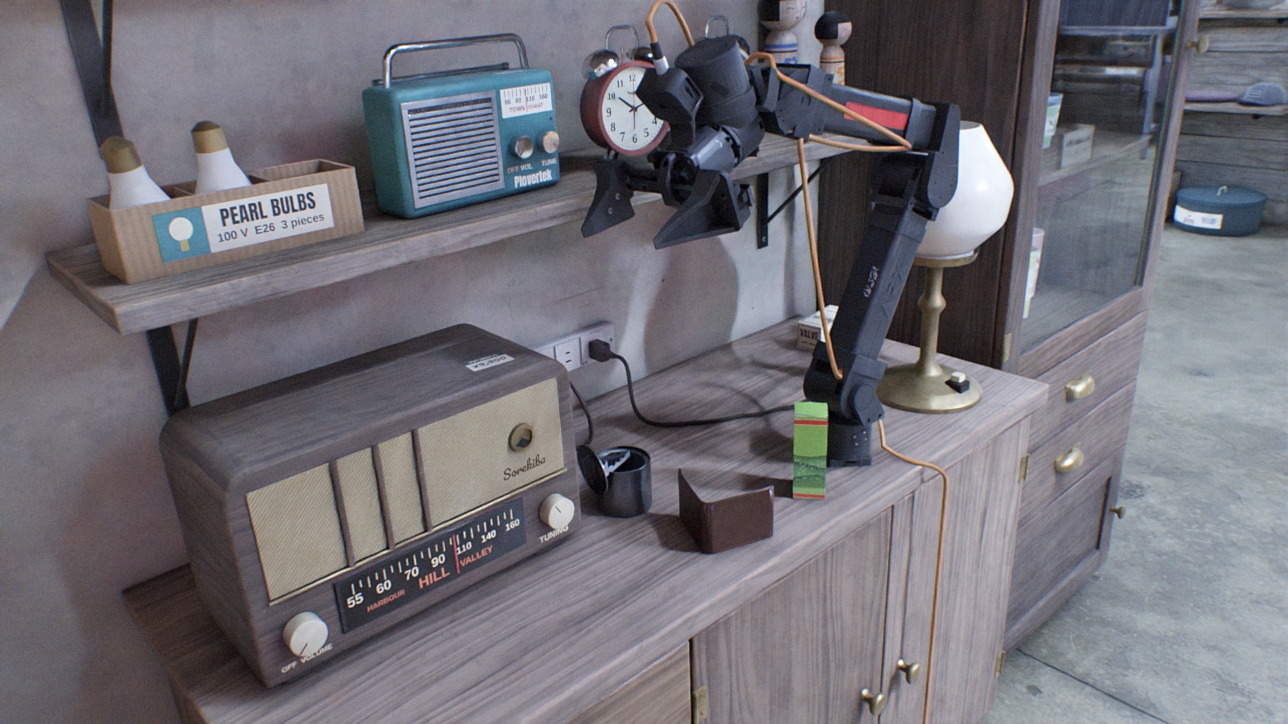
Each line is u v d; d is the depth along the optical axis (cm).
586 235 86.4
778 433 125.3
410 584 89.3
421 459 86.2
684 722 96.7
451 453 88.8
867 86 149.9
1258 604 202.8
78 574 96.5
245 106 95.9
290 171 89.0
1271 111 428.8
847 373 109.2
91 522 96.1
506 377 91.2
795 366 146.0
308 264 79.3
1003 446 132.5
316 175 83.5
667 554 100.5
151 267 76.2
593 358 132.2
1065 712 176.8
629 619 90.7
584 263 131.7
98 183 88.8
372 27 102.8
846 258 162.7
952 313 150.0
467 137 93.3
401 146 88.5
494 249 120.9
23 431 89.8
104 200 79.1
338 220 85.9
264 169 87.3
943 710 142.1
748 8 140.7
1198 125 484.5
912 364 137.0
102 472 95.6
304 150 101.2
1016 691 182.5
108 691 101.7
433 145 90.6
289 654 82.6
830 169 159.9
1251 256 427.1
